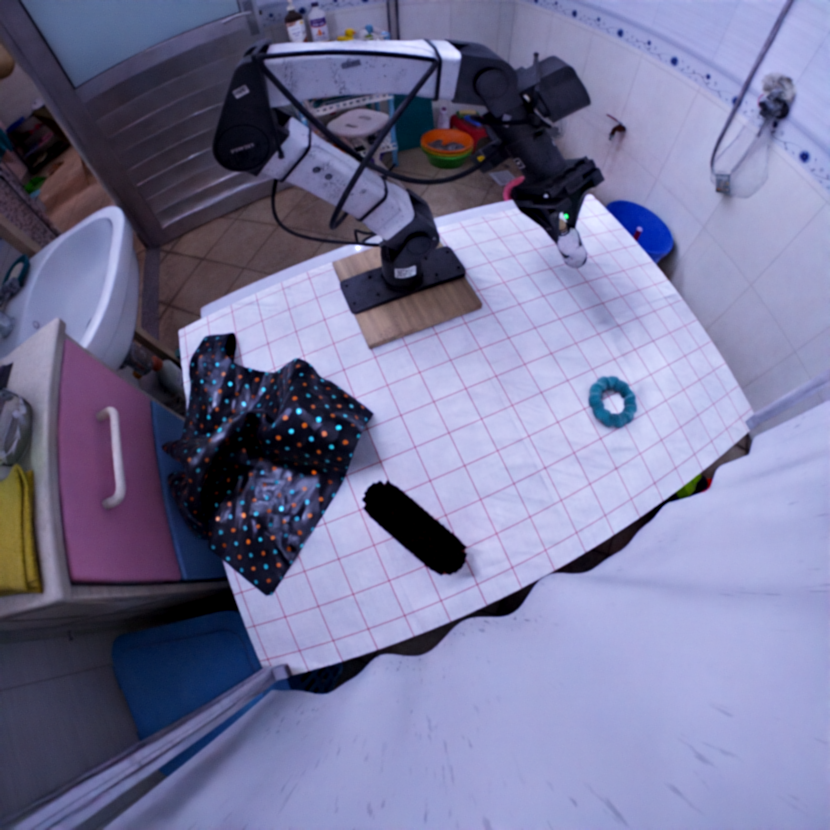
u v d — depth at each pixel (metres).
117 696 0.513
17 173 2.415
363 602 0.445
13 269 0.559
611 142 1.310
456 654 0.320
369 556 0.467
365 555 0.468
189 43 0.872
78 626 0.522
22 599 0.225
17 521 0.239
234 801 0.150
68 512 0.293
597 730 0.116
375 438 0.524
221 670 0.544
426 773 0.143
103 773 0.111
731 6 0.470
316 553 0.469
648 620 0.181
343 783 0.138
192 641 0.563
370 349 0.571
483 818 0.085
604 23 0.898
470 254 0.638
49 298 0.623
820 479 0.179
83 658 0.487
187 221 1.675
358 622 0.436
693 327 0.577
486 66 0.257
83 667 0.474
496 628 0.363
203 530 0.490
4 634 0.338
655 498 0.474
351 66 0.249
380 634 0.429
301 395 0.467
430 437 0.521
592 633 0.230
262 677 0.366
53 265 0.624
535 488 0.490
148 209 1.478
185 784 0.160
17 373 0.325
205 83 1.074
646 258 0.637
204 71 1.021
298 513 0.487
